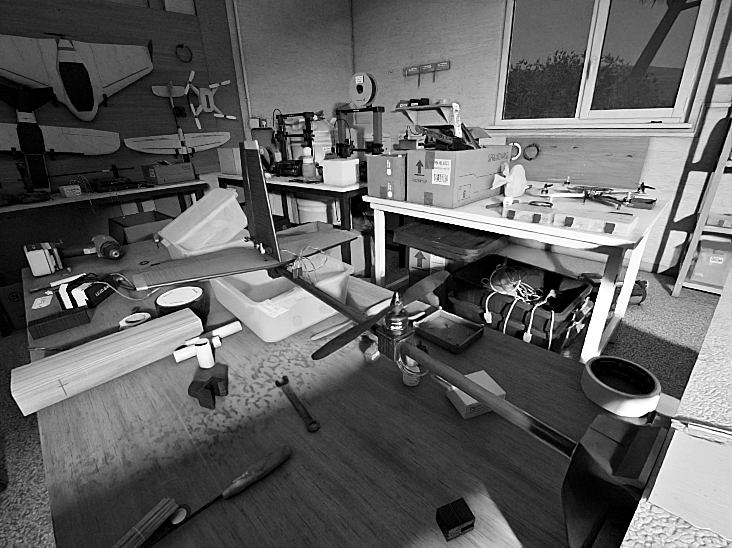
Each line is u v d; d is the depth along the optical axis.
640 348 1.687
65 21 2.114
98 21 2.231
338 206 3.563
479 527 0.316
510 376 0.510
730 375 0.273
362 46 3.767
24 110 2.027
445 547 0.302
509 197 1.389
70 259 1.076
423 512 0.332
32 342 0.632
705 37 2.023
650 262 2.534
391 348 0.377
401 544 0.306
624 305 1.637
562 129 2.677
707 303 2.076
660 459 0.208
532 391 0.479
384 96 3.771
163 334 0.571
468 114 3.174
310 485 0.361
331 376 0.524
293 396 0.482
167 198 2.931
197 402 0.480
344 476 0.370
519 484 0.354
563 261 2.800
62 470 0.381
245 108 3.162
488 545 0.302
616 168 2.479
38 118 2.146
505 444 0.401
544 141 2.764
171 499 0.334
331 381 0.514
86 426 0.441
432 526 0.319
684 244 2.358
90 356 0.513
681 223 2.336
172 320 0.609
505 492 0.347
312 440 0.415
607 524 0.200
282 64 3.309
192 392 0.473
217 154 3.049
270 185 2.486
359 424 0.436
